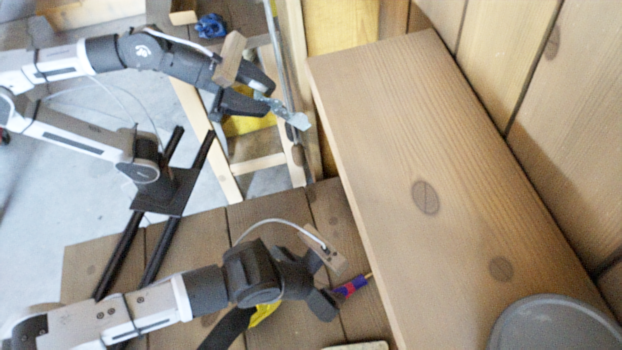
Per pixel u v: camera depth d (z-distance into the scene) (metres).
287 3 0.680
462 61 0.515
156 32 0.687
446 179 0.435
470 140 0.458
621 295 0.344
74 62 0.701
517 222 0.403
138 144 0.923
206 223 1.012
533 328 0.295
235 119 1.810
